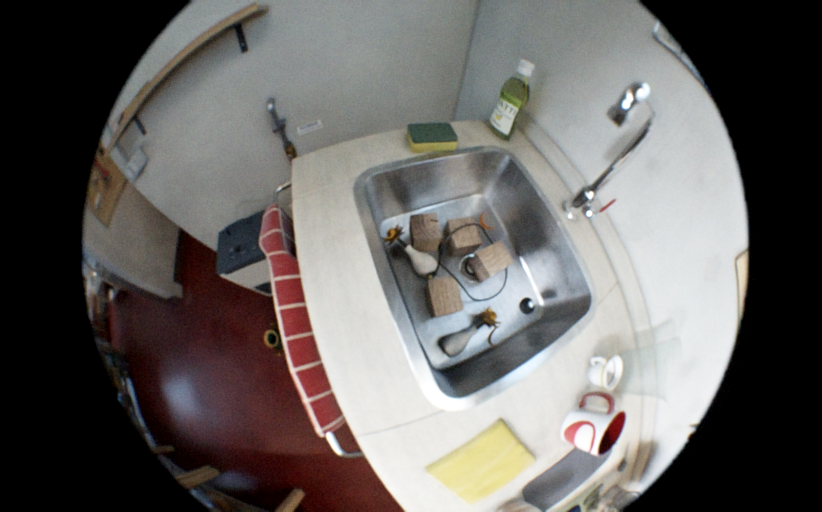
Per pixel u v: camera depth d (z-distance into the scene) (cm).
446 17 34.2
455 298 37.6
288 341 23.6
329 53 36.8
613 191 28.4
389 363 24.2
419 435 20.1
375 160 37.4
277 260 28.2
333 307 26.5
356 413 20.9
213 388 74.4
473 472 16.5
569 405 21.2
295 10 19.3
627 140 20.4
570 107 29.7
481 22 34.5
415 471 17.3
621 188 26.1
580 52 18.3
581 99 25.9
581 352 25.0
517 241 47.9
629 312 27.7
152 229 68.9
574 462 14.8
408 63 48.6
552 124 36.9
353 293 27.5
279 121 46.6
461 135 42.5
